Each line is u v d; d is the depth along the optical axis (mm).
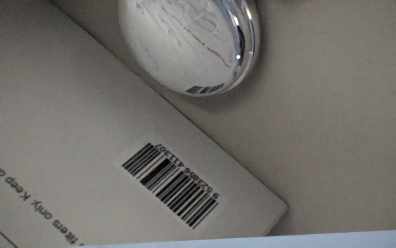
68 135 227
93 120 234
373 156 218
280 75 222
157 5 216
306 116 225
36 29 248
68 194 215
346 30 203
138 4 220
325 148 226
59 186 215
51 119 228
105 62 251
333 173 229
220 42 211
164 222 222
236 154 248
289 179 240
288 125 230
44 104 231
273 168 242
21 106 227
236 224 232
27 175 213
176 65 224
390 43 198
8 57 236
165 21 217
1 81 230
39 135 223
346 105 215
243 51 211
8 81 231
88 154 226
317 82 216
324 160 229
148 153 235
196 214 228
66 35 252
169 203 227
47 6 257
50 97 233
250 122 238
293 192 242
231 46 210
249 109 235
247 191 242
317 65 214
